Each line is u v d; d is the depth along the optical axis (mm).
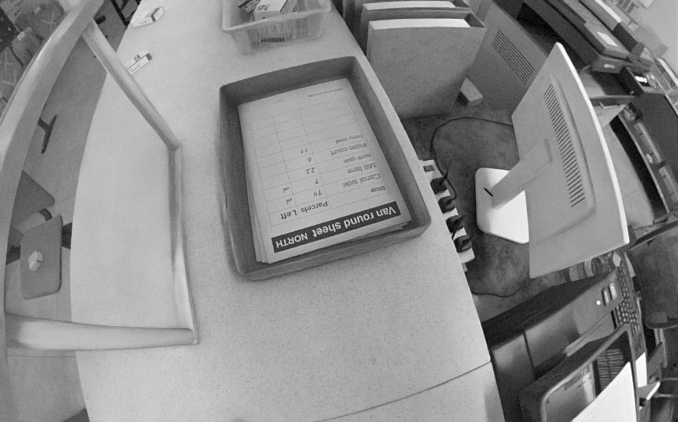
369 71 515
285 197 408
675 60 941
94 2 165
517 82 994
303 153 435
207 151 454
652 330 1084
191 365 330
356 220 394
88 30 195
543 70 467
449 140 750
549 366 363
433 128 765
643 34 1052
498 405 299
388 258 384
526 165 507
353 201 404
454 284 367
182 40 593
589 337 373
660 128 1396
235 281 375
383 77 602
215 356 336
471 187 696
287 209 401
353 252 361
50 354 1134
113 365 321
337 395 318
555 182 417
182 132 472
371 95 443
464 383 316
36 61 122
